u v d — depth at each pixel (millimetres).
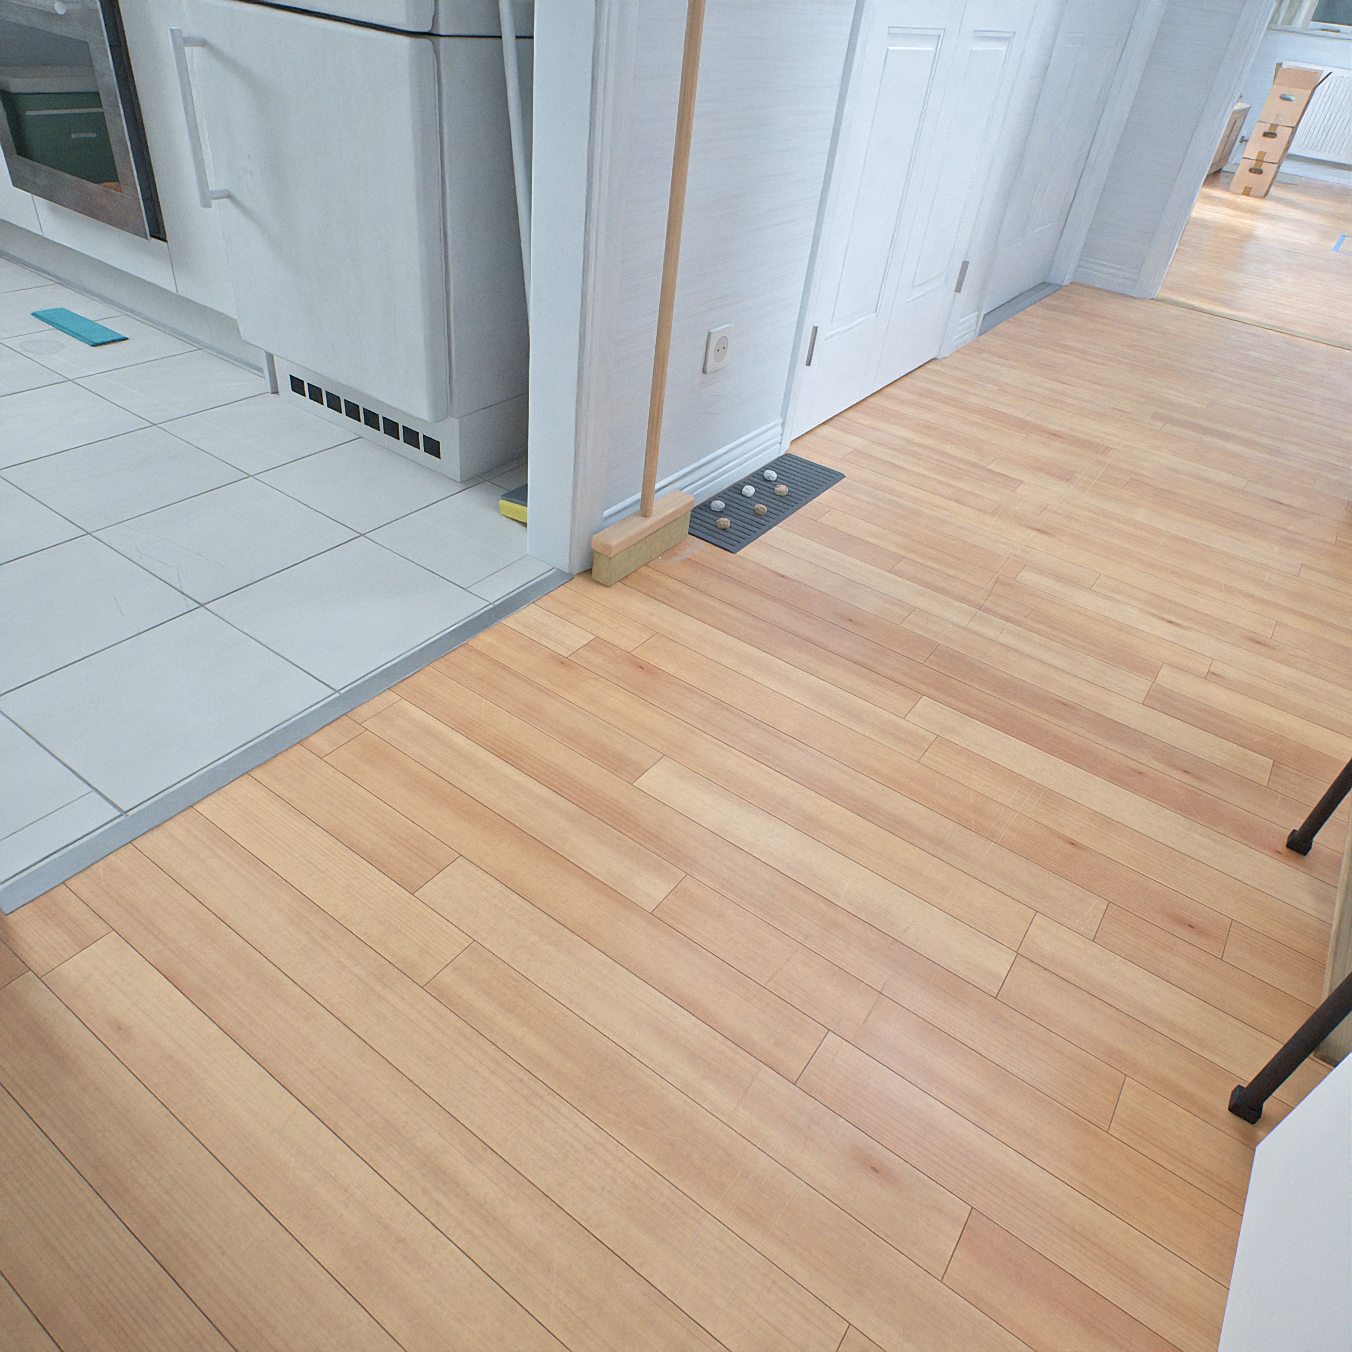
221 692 1399
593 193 1362
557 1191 895
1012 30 2377
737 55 1512
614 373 1605
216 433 2056
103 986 1011
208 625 1522
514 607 1647
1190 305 3860
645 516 1760
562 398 1566
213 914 1096
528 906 1151
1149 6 3338
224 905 1107
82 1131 892
